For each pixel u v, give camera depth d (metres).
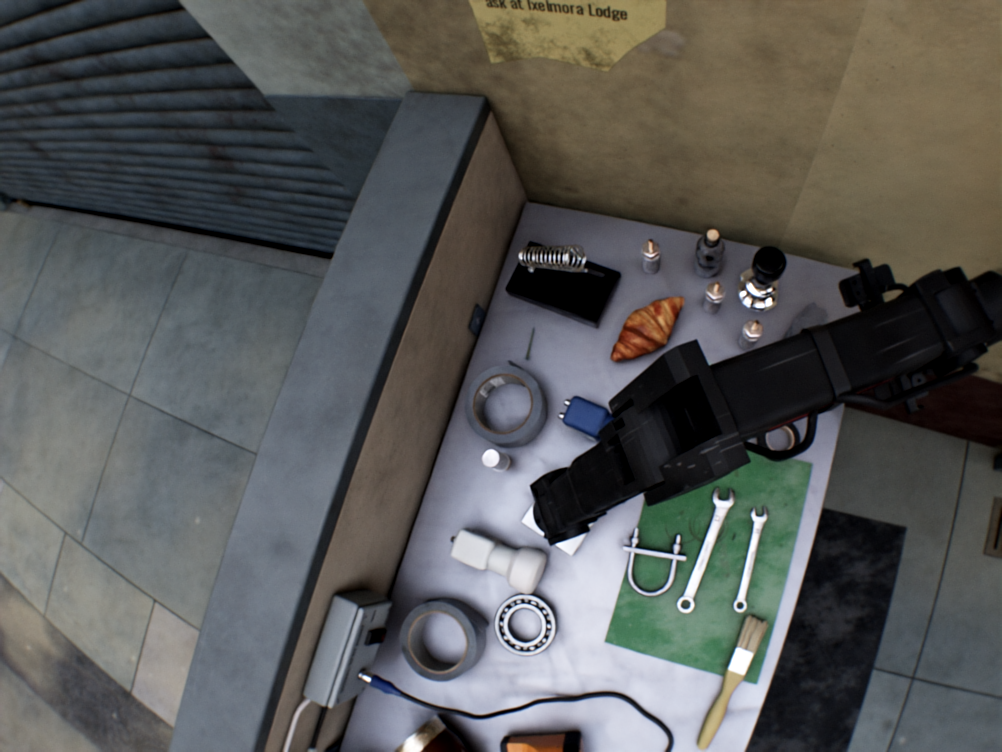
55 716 1.809
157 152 1.457
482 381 0.807
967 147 0.466
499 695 0.729
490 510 0.802
